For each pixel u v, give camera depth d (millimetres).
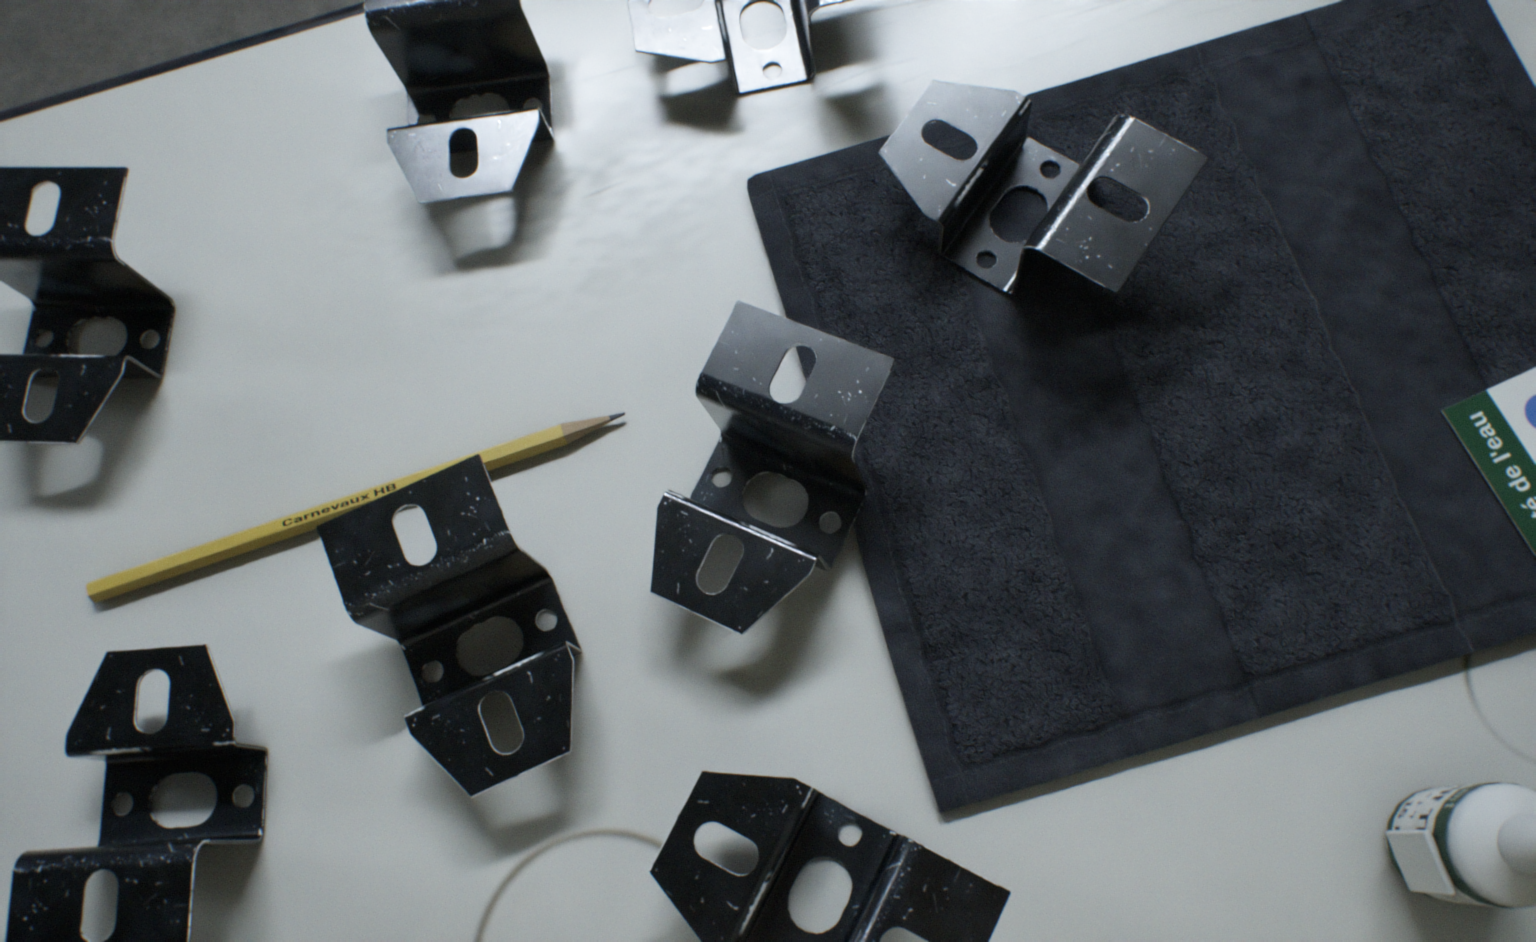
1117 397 387
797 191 414
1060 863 355
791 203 413
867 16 436
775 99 430
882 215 409
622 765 373
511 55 428
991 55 427
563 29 444
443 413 408
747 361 360
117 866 338
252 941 368
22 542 408
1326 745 358
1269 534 371
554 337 412
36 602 402
